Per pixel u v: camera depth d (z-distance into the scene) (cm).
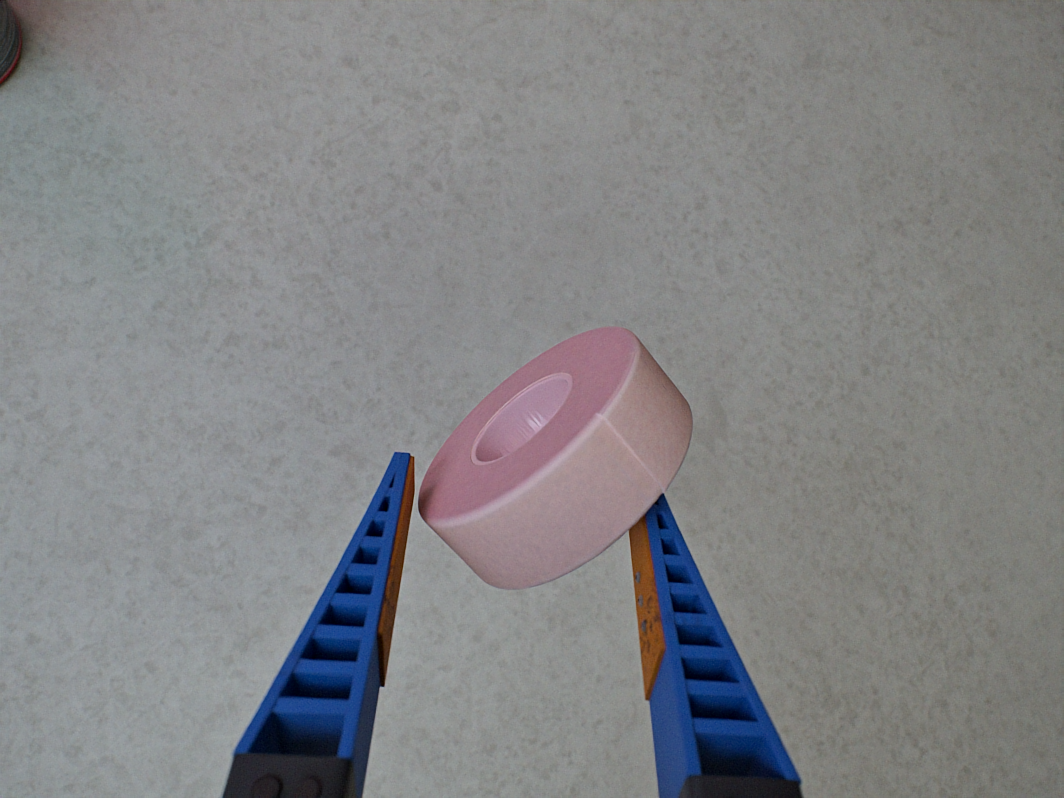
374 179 46.9
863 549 49.6
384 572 17.0
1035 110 58.0
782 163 52.9
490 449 21.4
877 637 48.9
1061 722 50.5
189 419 42.7
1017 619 51.0
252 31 46.8
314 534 43.0
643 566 18.5
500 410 21.9
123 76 44.9
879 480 50.6
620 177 50.3
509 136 49.2
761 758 15.0
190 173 44.8
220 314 43.9
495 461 19.3
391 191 47.0
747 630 47.2
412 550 44.0
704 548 47.5
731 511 48.2
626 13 52.3
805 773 46.5
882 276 53.1
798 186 52.9
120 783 39.3
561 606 45.2
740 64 53.5
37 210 42.8
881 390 51.7
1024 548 52.0
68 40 44.6
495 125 49.1
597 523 17.7
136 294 43.1
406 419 45.1
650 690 17.1
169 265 43.7
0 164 42.8
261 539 42.4
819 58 54.8
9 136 43.1
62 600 40.1
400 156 47.5
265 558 42.3
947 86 56.7
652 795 44.5
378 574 17.0
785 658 47.4
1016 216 56.1
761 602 47.7
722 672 16.3
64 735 39.2
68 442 41.3
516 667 44.1
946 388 52.7
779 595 48.0
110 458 41.6
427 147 47.9
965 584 50.7
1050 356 54.8
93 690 39.7
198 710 40.5
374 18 48.6
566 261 48.6
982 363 53.6
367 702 15.2
